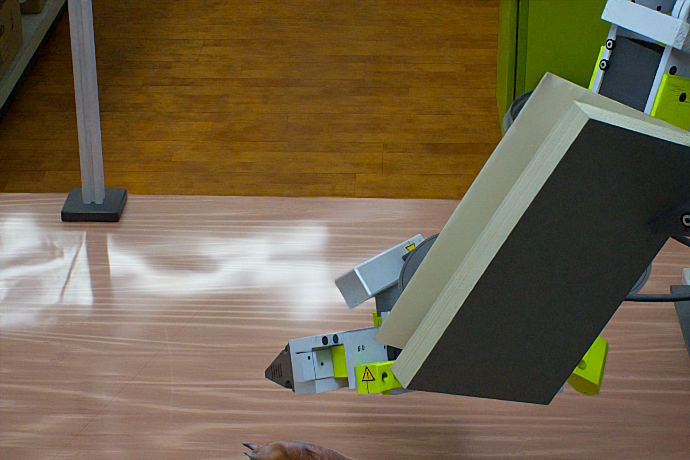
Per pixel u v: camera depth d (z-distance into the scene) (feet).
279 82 14.767
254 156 13.255
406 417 4.561
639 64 3.806
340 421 4.543
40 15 14.910
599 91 3.907
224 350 4.897
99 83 14.753
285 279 5.307
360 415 4.571
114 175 12.920
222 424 4.531
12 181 12.820
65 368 4.804
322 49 15.557
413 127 13.803
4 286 5.267
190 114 14.076
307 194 12.590
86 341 4.947
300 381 3.924
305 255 5.462
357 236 5.591
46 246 5.526
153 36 15.902
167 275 5.334
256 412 4.586
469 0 16.894
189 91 14.569
